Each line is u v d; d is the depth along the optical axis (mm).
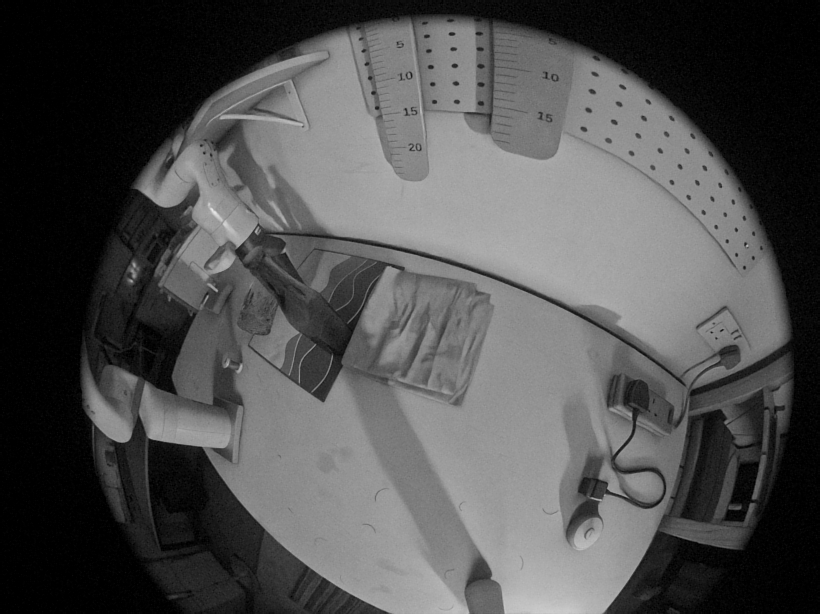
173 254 296
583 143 106
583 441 290
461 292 373
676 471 239
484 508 275
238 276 473
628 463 267
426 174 196
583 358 329
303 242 470
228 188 126
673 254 142
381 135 182
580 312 363
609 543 224
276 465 307
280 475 302
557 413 307
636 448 272
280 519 276
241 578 643
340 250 439
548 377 324
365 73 64
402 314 367
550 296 372
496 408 317
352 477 299
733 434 200
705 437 228
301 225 461
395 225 373
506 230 287
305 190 323
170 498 506
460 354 340
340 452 311
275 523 272
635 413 246
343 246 442
